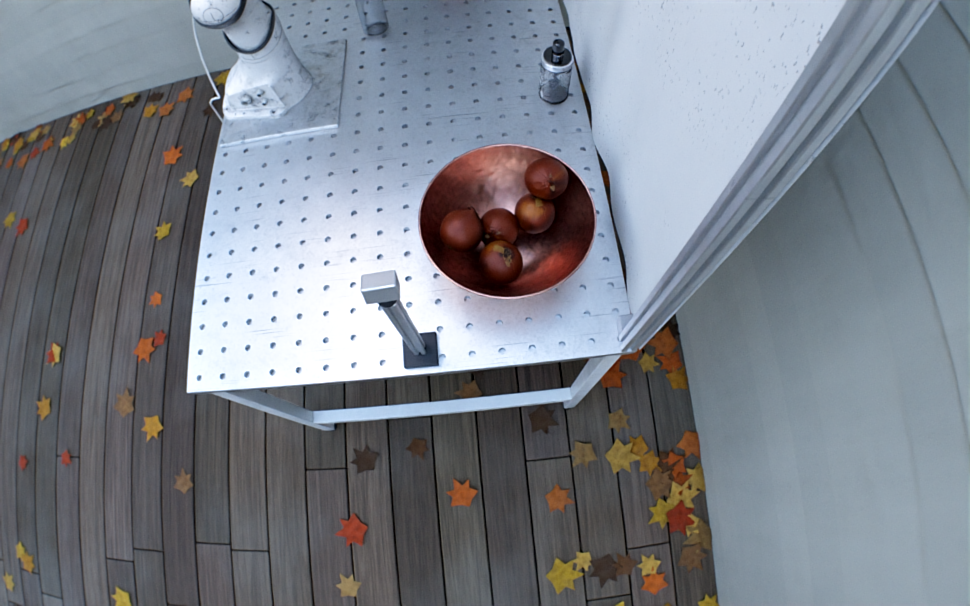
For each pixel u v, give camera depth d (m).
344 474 1.566
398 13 1.167
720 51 0.468
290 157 1.016
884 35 0.226
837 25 0.244
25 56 1.627
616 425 1.626
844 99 0.278
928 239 0.608
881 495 0.728
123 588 1.384
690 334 1.631
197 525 1.486
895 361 0.701
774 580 1.096
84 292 1.757
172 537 1.464
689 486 1.559
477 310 0.909
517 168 0.931
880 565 0.708
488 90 1.077
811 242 0.928
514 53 1.117
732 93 0.459
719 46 0.468
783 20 0.347
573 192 0.899
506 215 0.885
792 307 1.022
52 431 1.558
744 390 1.271
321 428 1.525
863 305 0.782
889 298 0.710
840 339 0.858
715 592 1.449
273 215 0.969
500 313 0.908
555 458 1.598
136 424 1.589
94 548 1.423
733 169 0.476
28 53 1.621
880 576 0.710
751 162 0.381
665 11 0.587
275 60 0.936
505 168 0.932
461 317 0.904
